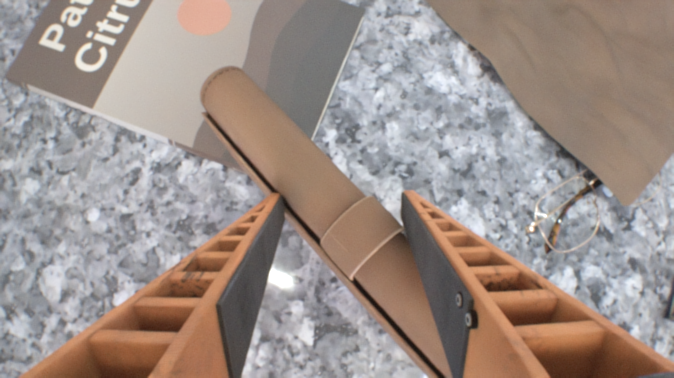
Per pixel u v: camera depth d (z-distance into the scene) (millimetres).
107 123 309
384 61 328
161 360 54
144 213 296
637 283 298
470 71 329
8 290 280
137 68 303
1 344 271
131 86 300
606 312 293
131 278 286
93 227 292
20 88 313
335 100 319
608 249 303
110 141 306
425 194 307
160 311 71
